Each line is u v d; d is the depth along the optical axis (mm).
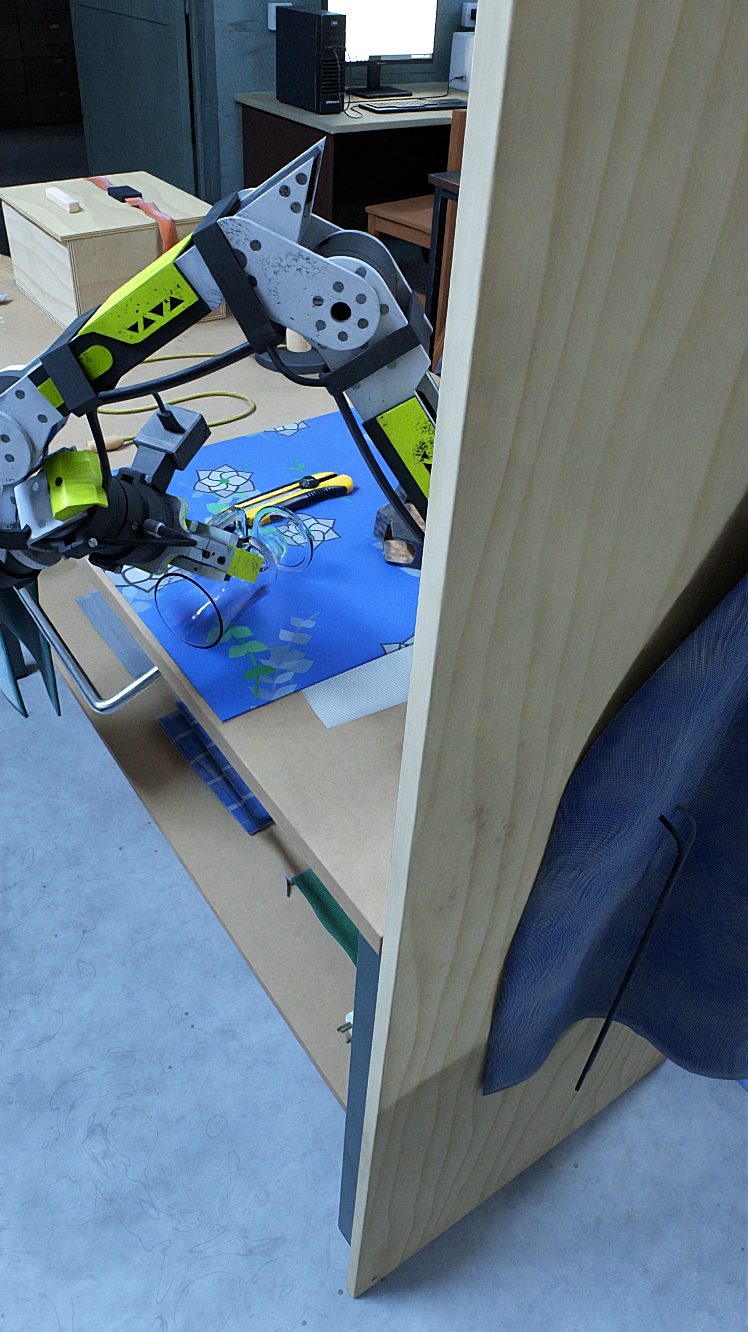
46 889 1567
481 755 512
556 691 520
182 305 516
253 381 1272
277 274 502
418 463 570
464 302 331
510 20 270
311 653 829
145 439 701
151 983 1444
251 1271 1142
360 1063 848
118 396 551
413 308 541
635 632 535
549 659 495
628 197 337
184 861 1335
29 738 1836
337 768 728
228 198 530
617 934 824
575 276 345
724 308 409
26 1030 1373
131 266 1316
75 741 1836
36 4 5928
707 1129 1304
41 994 1419
